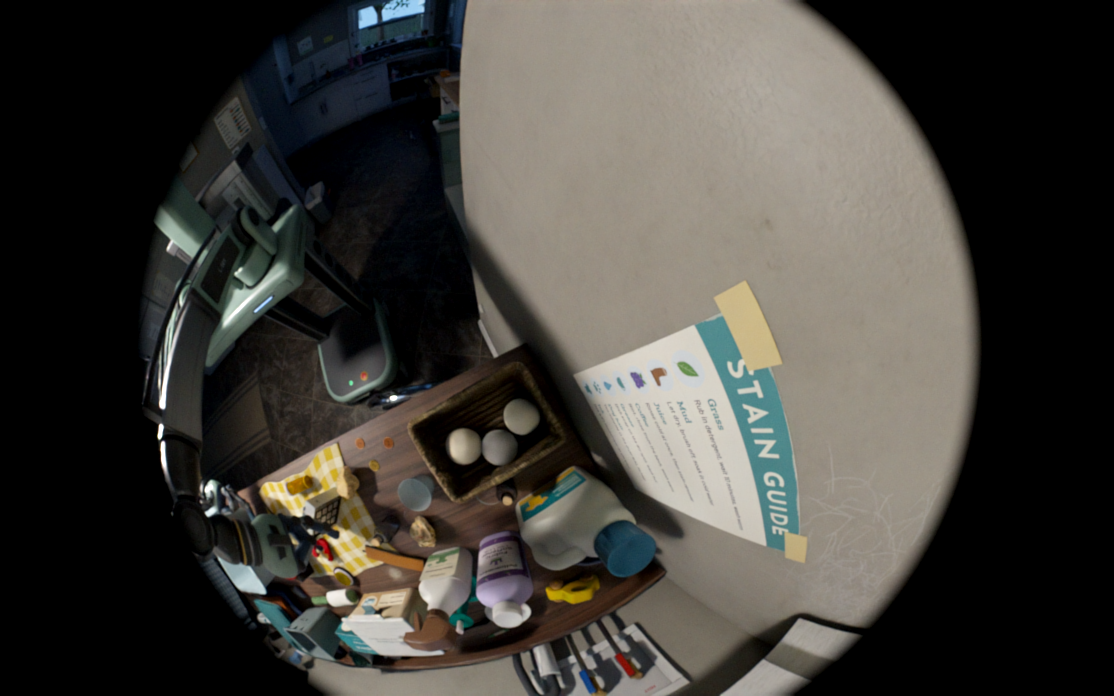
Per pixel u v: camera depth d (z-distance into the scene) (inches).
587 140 4.88
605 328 8.76
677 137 3.06
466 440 14.95
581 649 10.55
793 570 2.93
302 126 39.32
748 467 4.70
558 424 16.00
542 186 7.80
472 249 25.81
